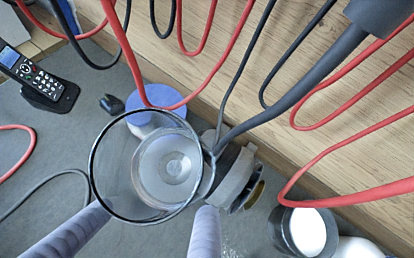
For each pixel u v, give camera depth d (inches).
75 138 15.73
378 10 2.15
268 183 17.83
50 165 14.43
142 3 12.72
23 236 12.17
